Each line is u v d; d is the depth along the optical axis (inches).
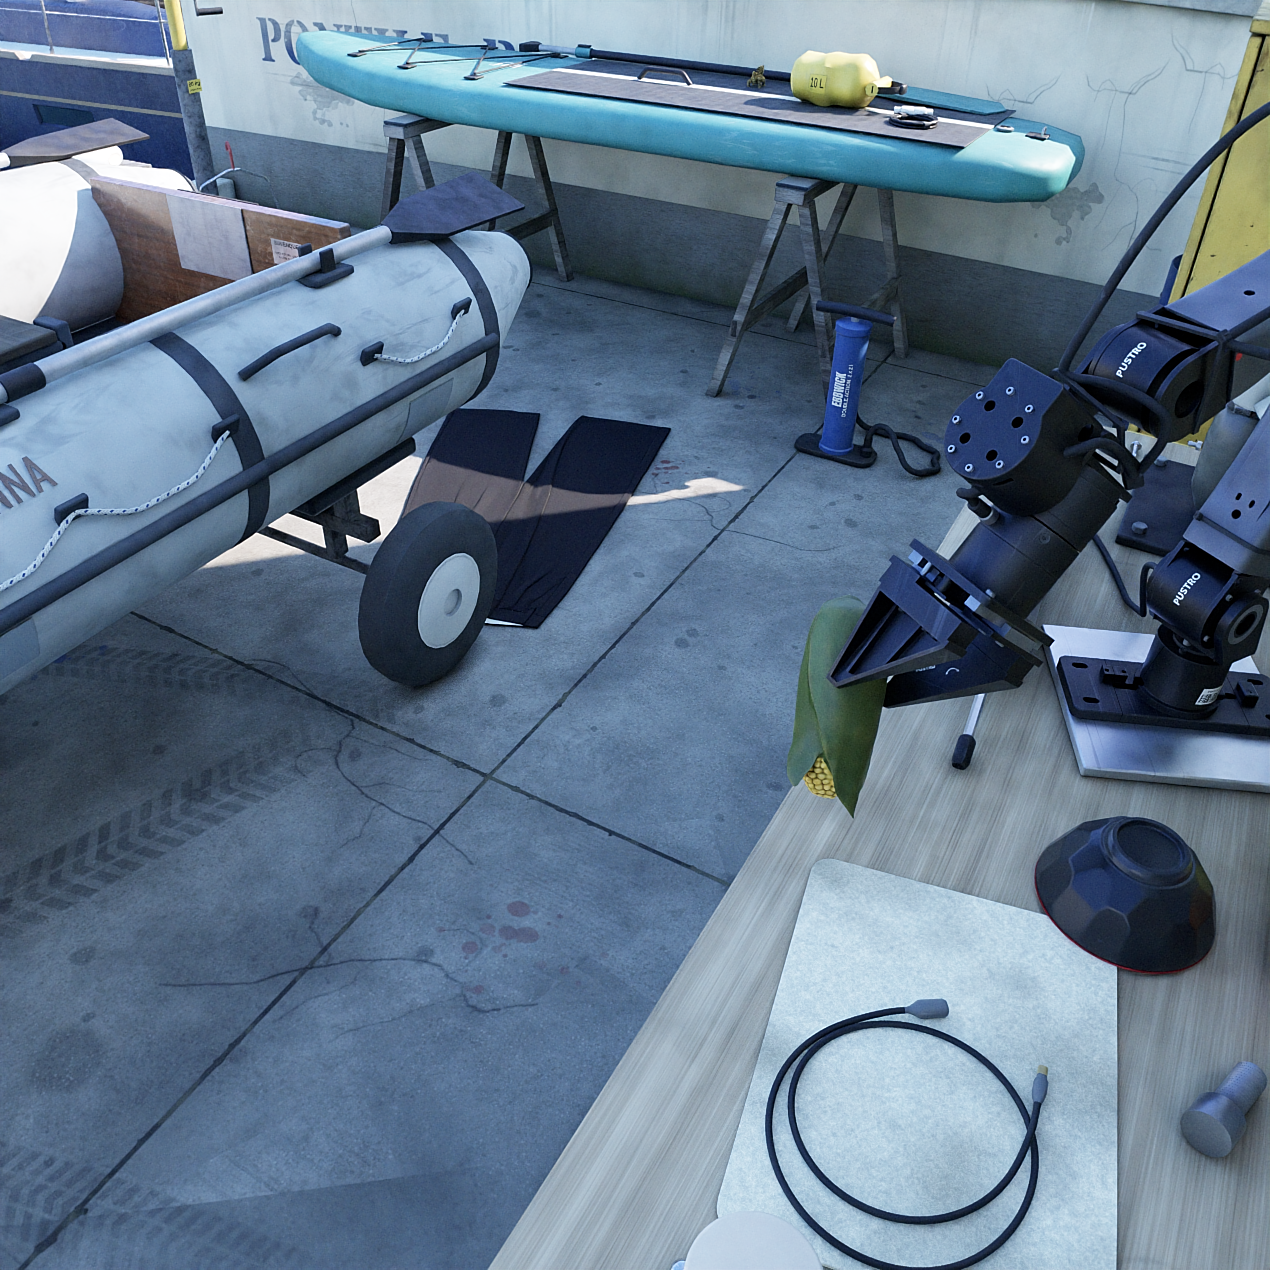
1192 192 123.63
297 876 72.96
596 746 84.18
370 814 77.77
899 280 143.60
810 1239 21.58
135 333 60.50
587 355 146.29
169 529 60.06
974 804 31.88
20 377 55.02
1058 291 137.55
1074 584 41.51
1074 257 134.40
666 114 119.51
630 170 159.09
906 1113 23.85
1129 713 34.13
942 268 143.63
